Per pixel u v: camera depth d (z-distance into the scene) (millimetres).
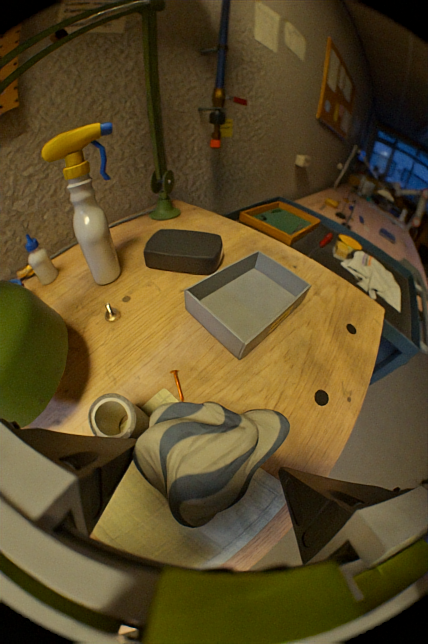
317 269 310
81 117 176
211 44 151
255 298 252
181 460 71
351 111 819
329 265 466
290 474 77
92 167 267
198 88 258
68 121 166
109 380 181
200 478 65
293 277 245
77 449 51
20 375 96
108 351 200
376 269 446
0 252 216
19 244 243
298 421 165
